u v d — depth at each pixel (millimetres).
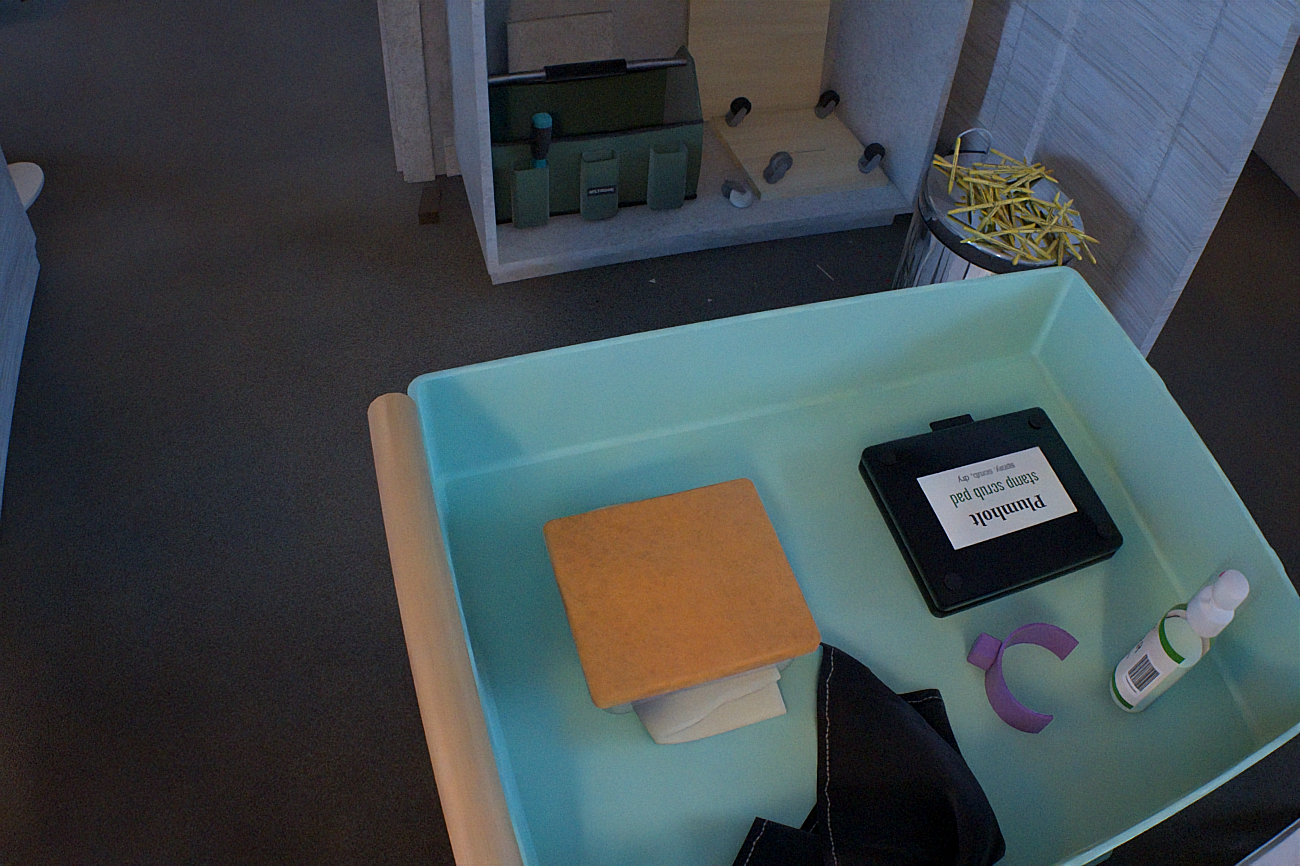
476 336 1573
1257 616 442
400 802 1077
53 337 1534
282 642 1201
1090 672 473
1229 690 463
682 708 439
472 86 1316
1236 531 453
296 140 1935
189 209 1776
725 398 559
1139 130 1263
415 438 383
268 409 1452
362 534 1319
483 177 1411
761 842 403
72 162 1901
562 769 432
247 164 1877
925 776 411
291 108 2022
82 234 1726
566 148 1534
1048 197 1270
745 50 1772
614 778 430
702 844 411
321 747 1112
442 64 1660
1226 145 1094
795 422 574
